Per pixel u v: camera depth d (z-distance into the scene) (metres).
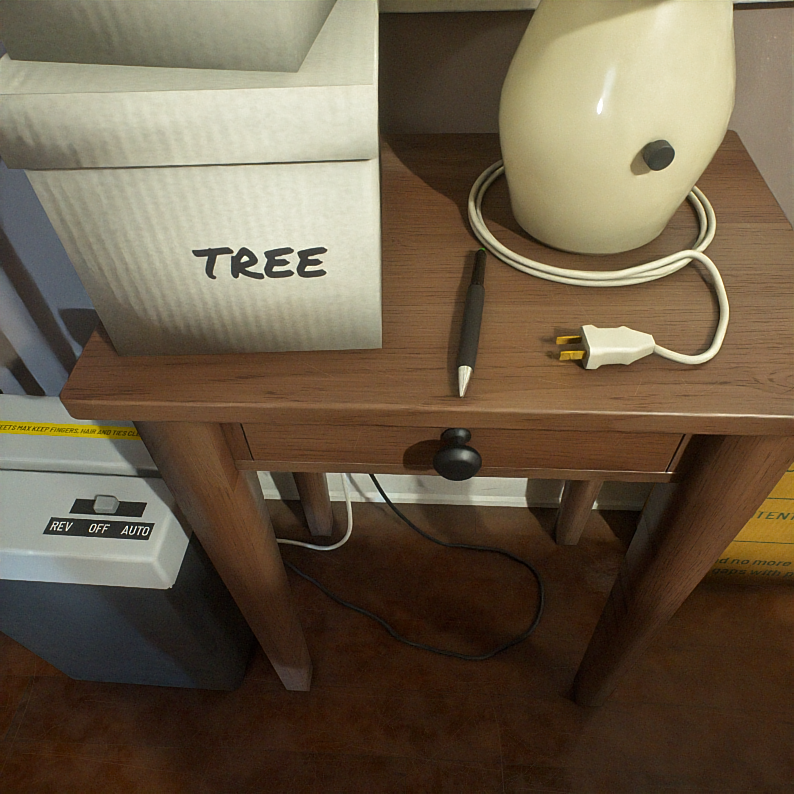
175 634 0.741
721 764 0.840
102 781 0.850
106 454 0.662
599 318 0.433
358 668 0.930
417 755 0.855
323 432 0.471
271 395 0.397
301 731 0.878
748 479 0.461
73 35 0.304
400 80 0.607
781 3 0.547
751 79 0.591
